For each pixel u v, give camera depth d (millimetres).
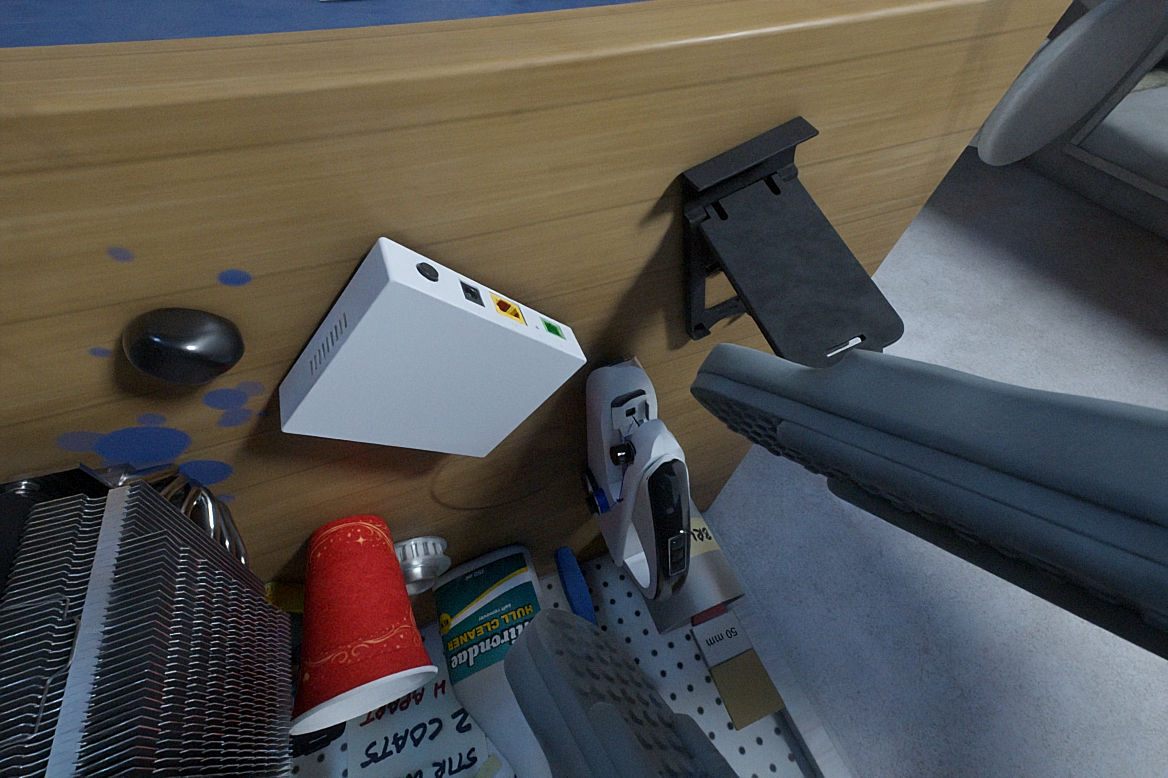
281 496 268
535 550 532
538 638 80
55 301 147
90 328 157
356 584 284
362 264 168
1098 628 639
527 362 212
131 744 126
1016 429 50
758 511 717
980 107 233
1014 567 62
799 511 719
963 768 546
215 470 231
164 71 126
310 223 156
